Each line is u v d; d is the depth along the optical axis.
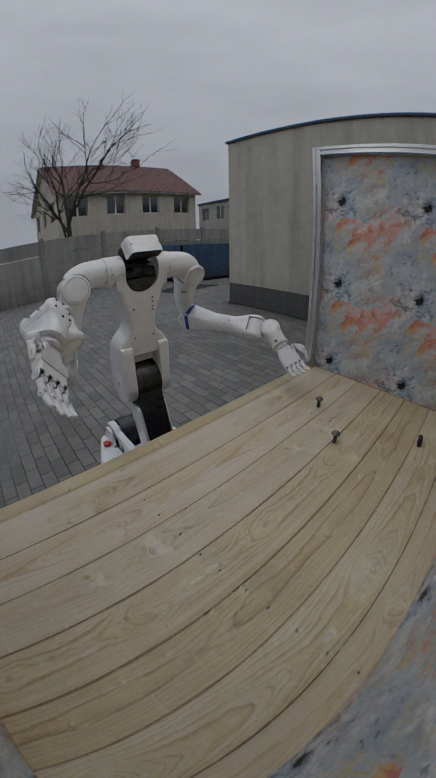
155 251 0.905
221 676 0.332
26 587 0.455
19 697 0.224
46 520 0.636
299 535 0.617
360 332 1.228
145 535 0.627
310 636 0.391
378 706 0.163
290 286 4.971
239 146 4.537
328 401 1.163
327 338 1.371
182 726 0.239
